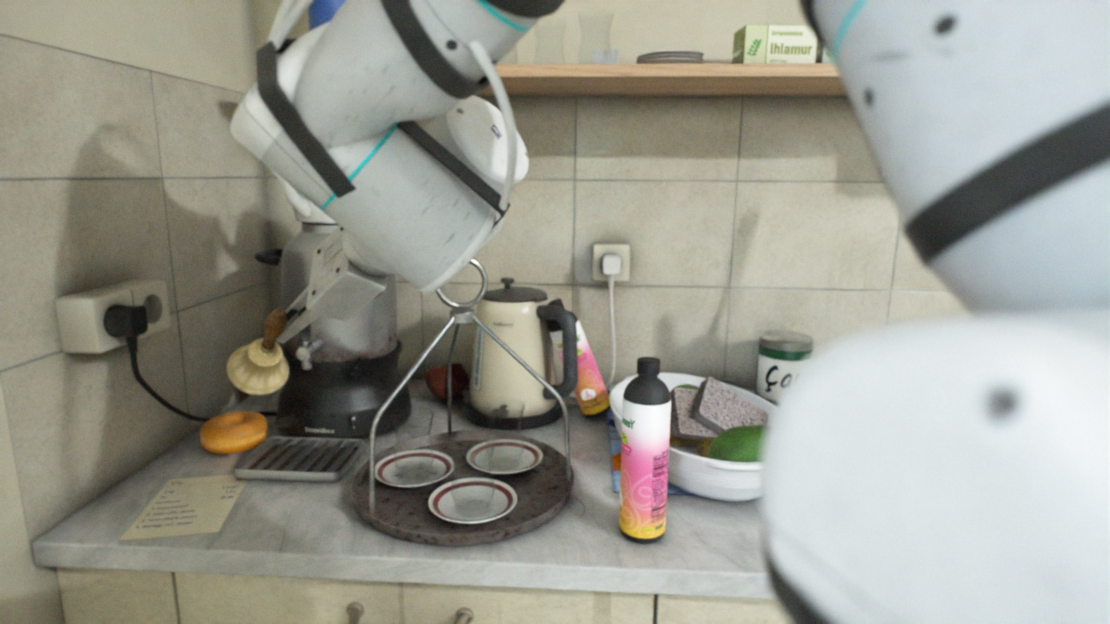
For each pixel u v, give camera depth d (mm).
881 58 256
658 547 705
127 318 751
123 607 745
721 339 1222
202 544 704
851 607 173
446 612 719
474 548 700
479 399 1046
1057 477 123
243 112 465
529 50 1137
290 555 688
